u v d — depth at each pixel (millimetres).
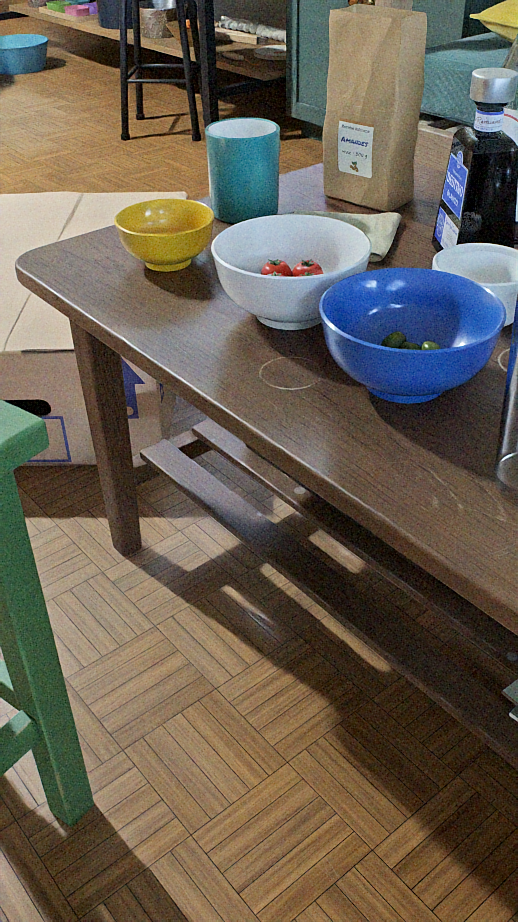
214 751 877
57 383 1180
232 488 1221
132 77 3194
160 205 892
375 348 600
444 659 789
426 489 577
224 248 772
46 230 1482
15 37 3384
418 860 781
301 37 2357
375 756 868
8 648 673
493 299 657
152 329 766
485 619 827
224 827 810
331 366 708
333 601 850
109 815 822
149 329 766
